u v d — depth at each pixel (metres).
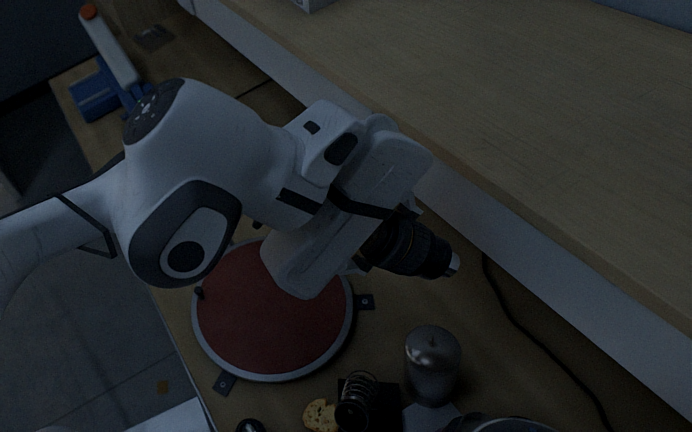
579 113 0.502
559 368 0.723
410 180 0.476
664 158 0.445
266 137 0.410
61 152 2.946
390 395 0.742
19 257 0.479
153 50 1.649
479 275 0.846
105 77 1.518
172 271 0.410
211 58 1.516
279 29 0.760
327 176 0.428
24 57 3.236
